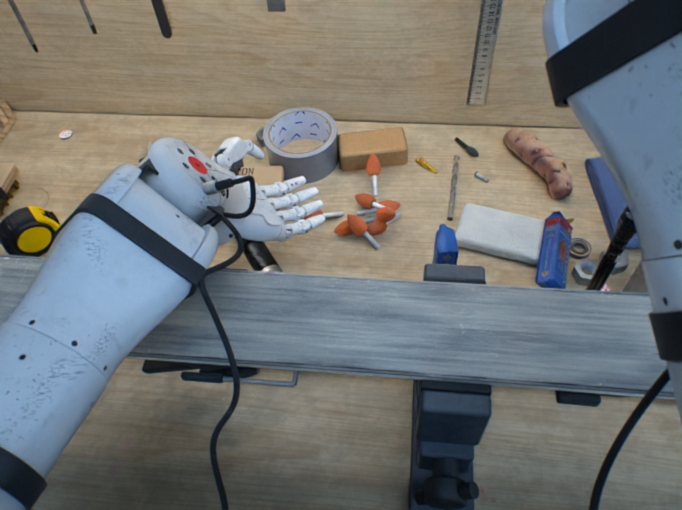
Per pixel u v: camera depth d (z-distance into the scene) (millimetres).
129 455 626
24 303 381
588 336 512
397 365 505
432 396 494
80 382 368
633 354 500
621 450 604
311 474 605
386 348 515
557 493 582
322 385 663
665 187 234
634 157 245
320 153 811
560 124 885
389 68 834
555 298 537
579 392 535
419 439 547
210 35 820
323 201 827
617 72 242
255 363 513
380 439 623
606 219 776
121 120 952
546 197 811
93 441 637
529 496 582
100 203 400
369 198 789
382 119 913
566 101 288
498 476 595
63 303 377
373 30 788
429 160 864
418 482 584
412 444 607
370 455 614
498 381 492
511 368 498
